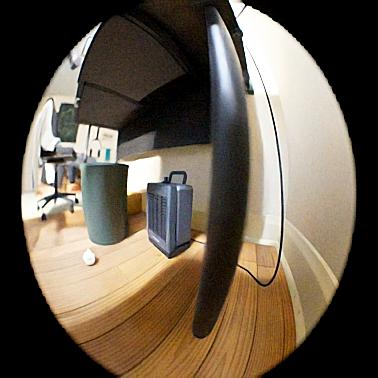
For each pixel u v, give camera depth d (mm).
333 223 59
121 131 946
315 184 153
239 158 75
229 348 77
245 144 75
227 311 165
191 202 400
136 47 155
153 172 825
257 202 479
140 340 85
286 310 97
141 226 584
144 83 364
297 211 270
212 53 72
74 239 270
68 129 1485
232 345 82
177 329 128
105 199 323
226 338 100
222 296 90
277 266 150
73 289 94
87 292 121
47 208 331
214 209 88
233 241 82
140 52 184
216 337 107
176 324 140
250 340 78
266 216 447
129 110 574
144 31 99
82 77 138
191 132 534
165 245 349
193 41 192
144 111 721
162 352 73
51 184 597
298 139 243
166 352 75
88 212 291
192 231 597
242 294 204
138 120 772
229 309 169
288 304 109
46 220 214
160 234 368
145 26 80
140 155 908
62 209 464
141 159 901
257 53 305
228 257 83
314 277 71
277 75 249
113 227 358
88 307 88
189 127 538
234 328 119
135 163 954
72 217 432
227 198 80
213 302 90
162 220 366
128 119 801
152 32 112
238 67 66
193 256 385
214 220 88
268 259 320
